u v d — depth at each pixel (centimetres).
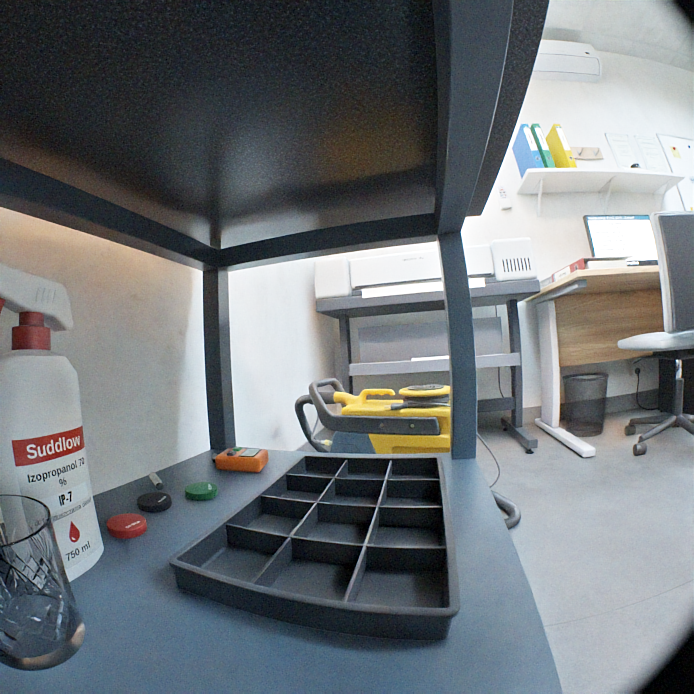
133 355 59.9
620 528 43.1
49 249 43.3
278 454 57.8
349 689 10.1
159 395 65.5
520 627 11.2
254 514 31.7
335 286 153.1
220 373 62.1
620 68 116.8
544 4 11.5
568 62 126.8
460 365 46.0
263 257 59.9
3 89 17.5
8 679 6.3
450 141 23.9
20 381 17.9
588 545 43.8
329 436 179.5
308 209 54.6
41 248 41.9
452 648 11.6
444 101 20.5
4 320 35.9
